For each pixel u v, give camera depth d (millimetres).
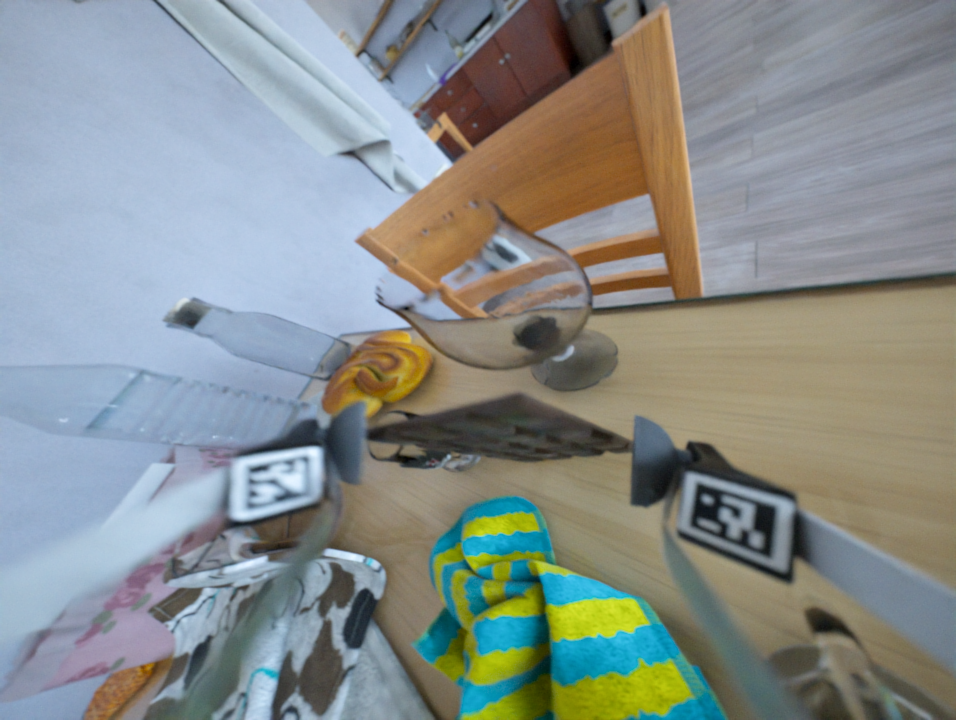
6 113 487
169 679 267
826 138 925
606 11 2474
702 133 1288
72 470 537
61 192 526
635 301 1016
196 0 602
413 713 143
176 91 629
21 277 498
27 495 504
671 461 89
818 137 943
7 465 490
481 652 109
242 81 705
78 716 545
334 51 863
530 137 297
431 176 1126
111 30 565
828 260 739
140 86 592
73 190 535
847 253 723
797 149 965
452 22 2928
